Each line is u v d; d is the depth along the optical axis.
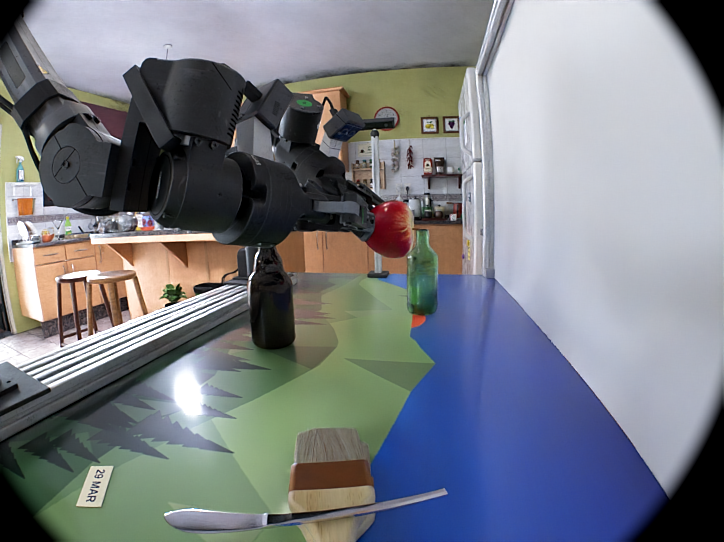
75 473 0.186
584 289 0.341
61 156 0.171
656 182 0.194
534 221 0.546
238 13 2.105
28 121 0.170
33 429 0.223
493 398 0.317
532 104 0.499
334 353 0.462
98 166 0.177
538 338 0.462
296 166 0.485
